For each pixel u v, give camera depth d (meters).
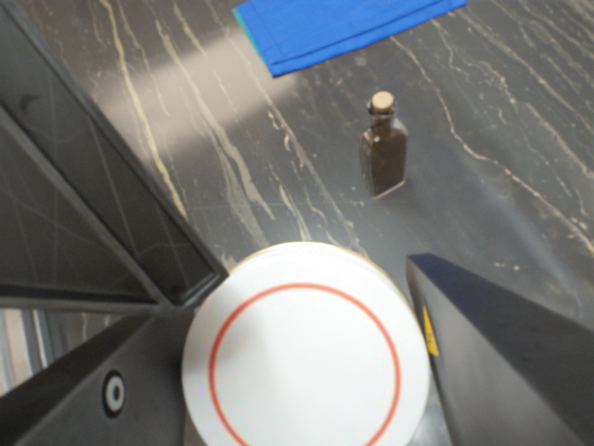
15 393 0.072
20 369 0.414
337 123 0.521
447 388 0.094
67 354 0.086
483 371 0.067
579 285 0.400
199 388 0.109
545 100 0.486
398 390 0.105
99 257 0.071
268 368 0.107
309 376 0.106
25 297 0.063
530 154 0.462
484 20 0.549
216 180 0.516
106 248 0.071
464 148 0.478
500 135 0.478
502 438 0.063
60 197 0.068
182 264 0.076
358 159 0.495
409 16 0.568
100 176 0.070
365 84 0.538
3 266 0.066
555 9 0.537
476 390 0.072
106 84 0.616
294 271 0.105
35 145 0.064
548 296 0.400
